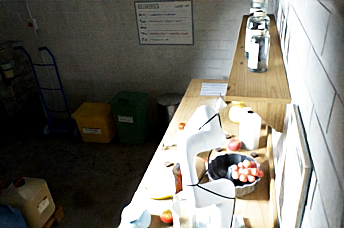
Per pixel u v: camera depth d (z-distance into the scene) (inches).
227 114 81.54
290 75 42.43
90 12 123.60
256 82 44.24
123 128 128.63
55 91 149.36
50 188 110.40
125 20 121.80
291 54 42.64
